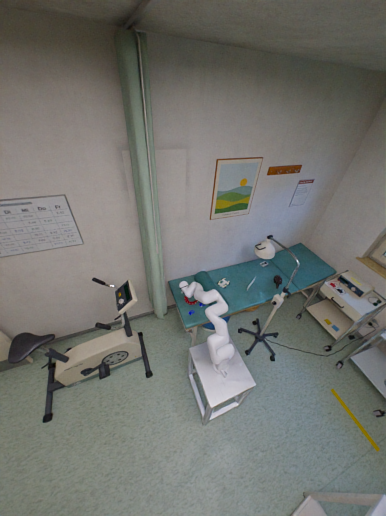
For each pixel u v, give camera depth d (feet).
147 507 4.741
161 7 2.248
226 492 5.003
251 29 2.761
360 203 7.448
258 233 8.020
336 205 8.280
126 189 4.992
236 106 4.755
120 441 5.564
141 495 4.871
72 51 3.285
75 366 5.578
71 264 5.718
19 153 3.819
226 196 6.220
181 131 4.643
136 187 4.431
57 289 6.067
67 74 3.421
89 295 6.697
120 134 4.236
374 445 5.885
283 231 8.571
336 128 6.253
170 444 5.591
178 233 6.483
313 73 4.951
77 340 7.573
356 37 2.673
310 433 5.990
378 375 6.614
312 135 6.079
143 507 4.737
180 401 6.359
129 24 2.654
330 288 7.279
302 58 4.647
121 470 5.156
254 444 5.716
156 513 4.685
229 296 7.146
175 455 5.433
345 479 5.321
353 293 7.158
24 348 4.549
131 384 6.615
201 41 3.804
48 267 5.508
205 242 7.205
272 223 7.961
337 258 8.695
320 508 4.607
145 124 3.306
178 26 2.957
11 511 4.561
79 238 5.283
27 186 4.189
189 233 6.658
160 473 5.165
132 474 5.118
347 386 7.037
